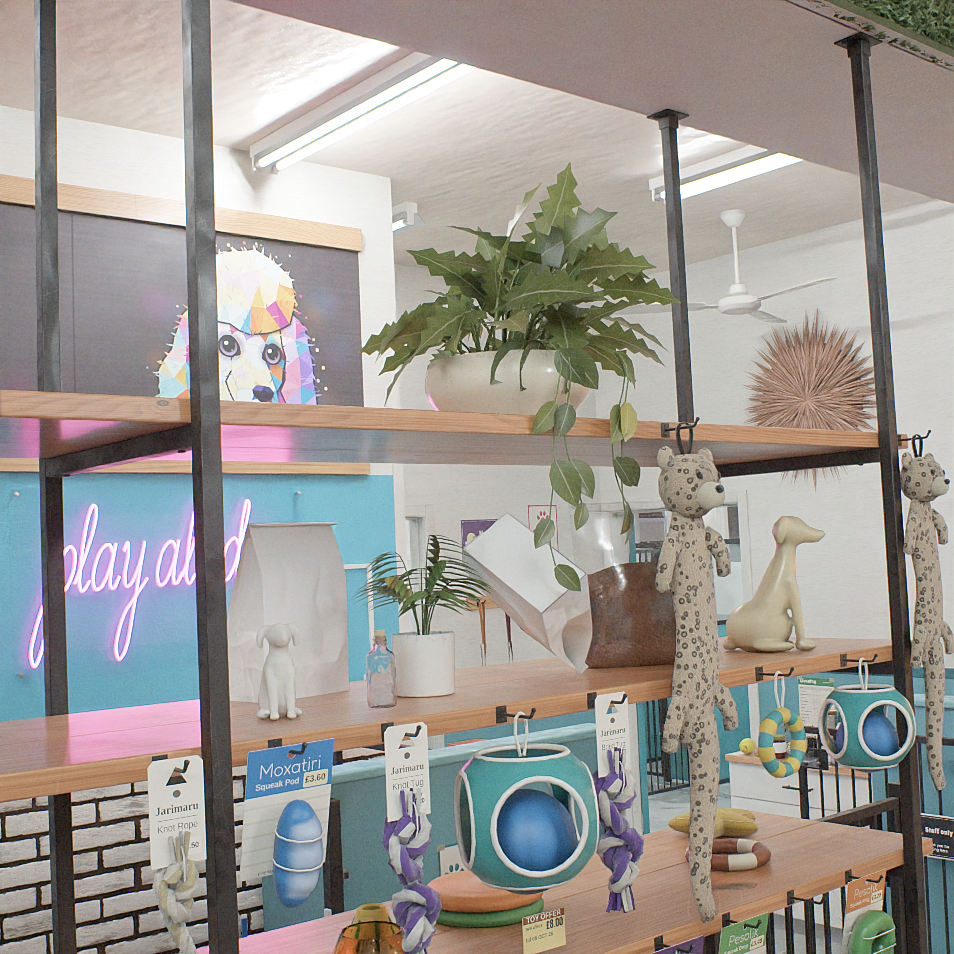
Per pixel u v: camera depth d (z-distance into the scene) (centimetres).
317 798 139.3
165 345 431.4
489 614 670.6
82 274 414.0
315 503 466.0
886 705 209.8
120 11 337.4
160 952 409.5
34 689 393.1
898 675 217.0
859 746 198.3
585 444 186.3
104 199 418.8
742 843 217.3
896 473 219.1
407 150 467.8
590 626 185.8
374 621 478.5
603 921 182.8
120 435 144.5
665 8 208.7
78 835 395.0
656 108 257.1
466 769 154.7
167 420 133.9
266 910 432.0
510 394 175.7
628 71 236.2
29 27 344.0
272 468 452.2
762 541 640.3
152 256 430.9
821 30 220.1
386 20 208.8
